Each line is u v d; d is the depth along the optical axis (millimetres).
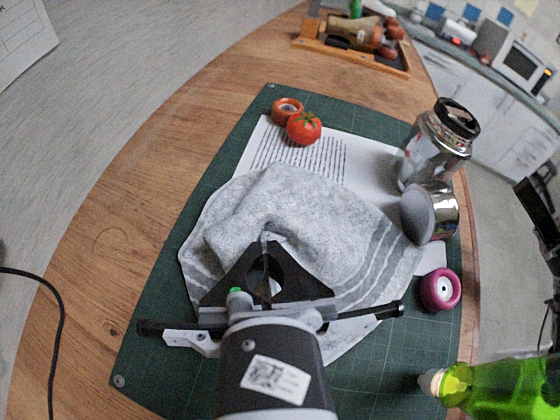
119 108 309
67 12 133
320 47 578
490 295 1146
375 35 528
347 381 203
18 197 165
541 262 1298
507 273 1234
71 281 223
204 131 375
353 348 223
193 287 231
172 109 405
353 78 523
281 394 69
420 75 618
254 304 136
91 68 219
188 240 263
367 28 527
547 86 1079
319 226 232
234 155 347
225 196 282
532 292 1148
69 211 263
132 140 357
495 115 1275
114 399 161
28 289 187
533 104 985
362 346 225
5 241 149
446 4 1090
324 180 299
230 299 127
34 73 135
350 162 360
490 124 1358
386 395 193
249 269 170
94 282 230
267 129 383
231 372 82
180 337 117
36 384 132
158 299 232
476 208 1520
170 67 392
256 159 346
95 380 167
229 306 124
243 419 60
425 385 172
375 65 566
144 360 193
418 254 263
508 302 1114
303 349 94
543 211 160
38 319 182
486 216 1491
